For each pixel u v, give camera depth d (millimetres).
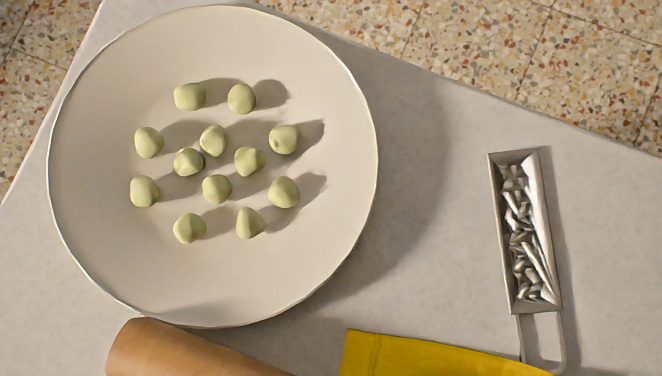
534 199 526
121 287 508
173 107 542
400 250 525
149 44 537
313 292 503
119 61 535
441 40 1430
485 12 1438
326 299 521
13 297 525
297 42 534
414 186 532
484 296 519
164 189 532
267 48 538
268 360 515
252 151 523
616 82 1410
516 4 1439
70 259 528
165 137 538
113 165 531
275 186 516
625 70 1414
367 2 1445
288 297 504
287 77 537
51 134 523
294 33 534
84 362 517
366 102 523
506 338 514
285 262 514
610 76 1413
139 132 524
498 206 526
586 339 513
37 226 533
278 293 506
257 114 540
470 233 526
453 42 1429
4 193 1397
